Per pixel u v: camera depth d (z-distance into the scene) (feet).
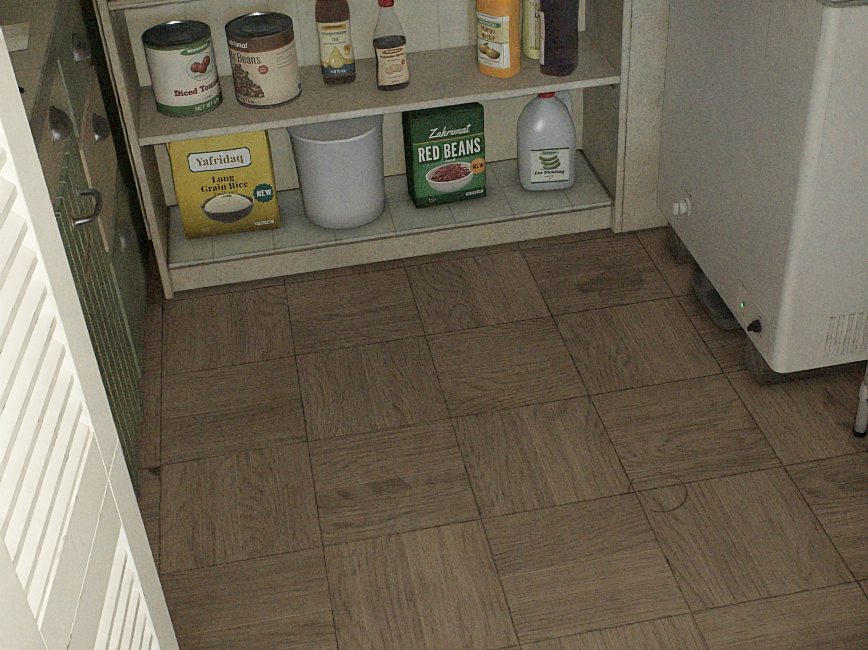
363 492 7.494
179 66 8.634
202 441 7.990
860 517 7.077
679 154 8.919
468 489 7.463
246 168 9.262
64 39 6.970
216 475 7.702
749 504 7.218
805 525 7.049
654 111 9.290
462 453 7.745
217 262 9.349
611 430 7.850
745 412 7.925
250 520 7.344
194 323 9.152
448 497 7.414
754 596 6.627
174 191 10.045
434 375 8.444
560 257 9.639
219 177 9.268
